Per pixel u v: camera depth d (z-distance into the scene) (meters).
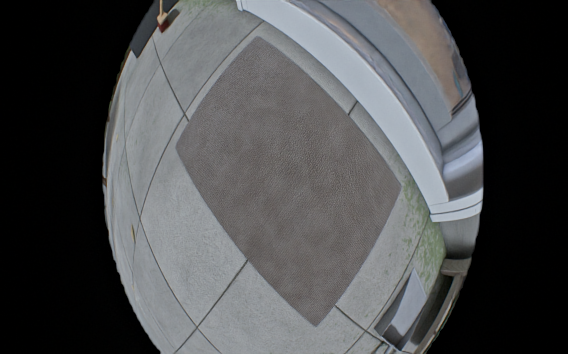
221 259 0.413
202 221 0.425
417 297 0.381
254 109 0.454
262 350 0.375
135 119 0.471
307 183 0.431
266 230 0.417
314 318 0.386
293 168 0.435
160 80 0.489
